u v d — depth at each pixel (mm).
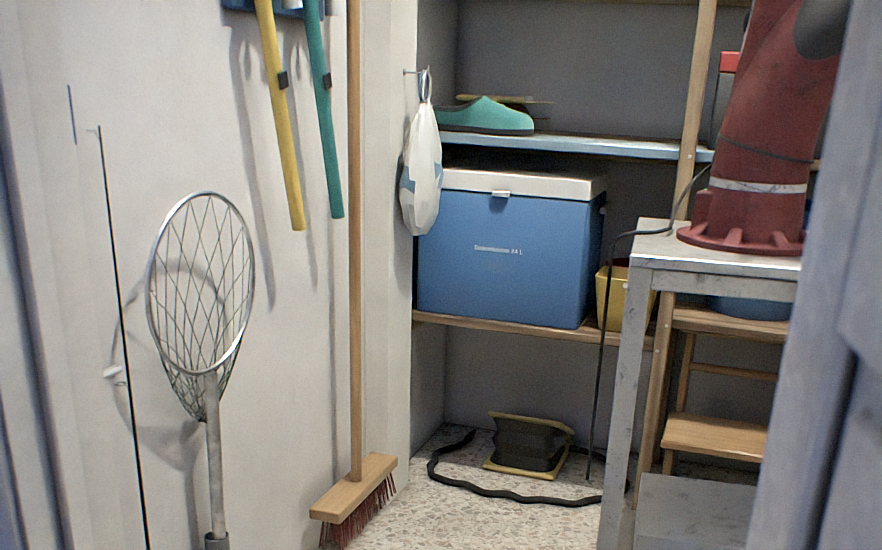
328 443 1841
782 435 562
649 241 1249
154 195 1175
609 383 2415
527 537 1982
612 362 2390
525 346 2449
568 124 2197
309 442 1753
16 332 828
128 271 1149
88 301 915
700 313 1974
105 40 1043
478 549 1921
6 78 756
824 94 1127
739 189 1198
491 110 1896
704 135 2112
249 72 1343
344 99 1660
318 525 1859
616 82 2128
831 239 494
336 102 1631
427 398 2427
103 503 989
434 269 2049
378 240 1848
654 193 2196
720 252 1194
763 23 1140
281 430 1630
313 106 1550
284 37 1423
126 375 1134
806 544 515
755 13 1149
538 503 2143
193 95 1220
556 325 2016
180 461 1332
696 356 2315
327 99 1469
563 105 2184
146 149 1144
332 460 1875
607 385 2419
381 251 1855
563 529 2026
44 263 831
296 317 1616
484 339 2478
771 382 2281
